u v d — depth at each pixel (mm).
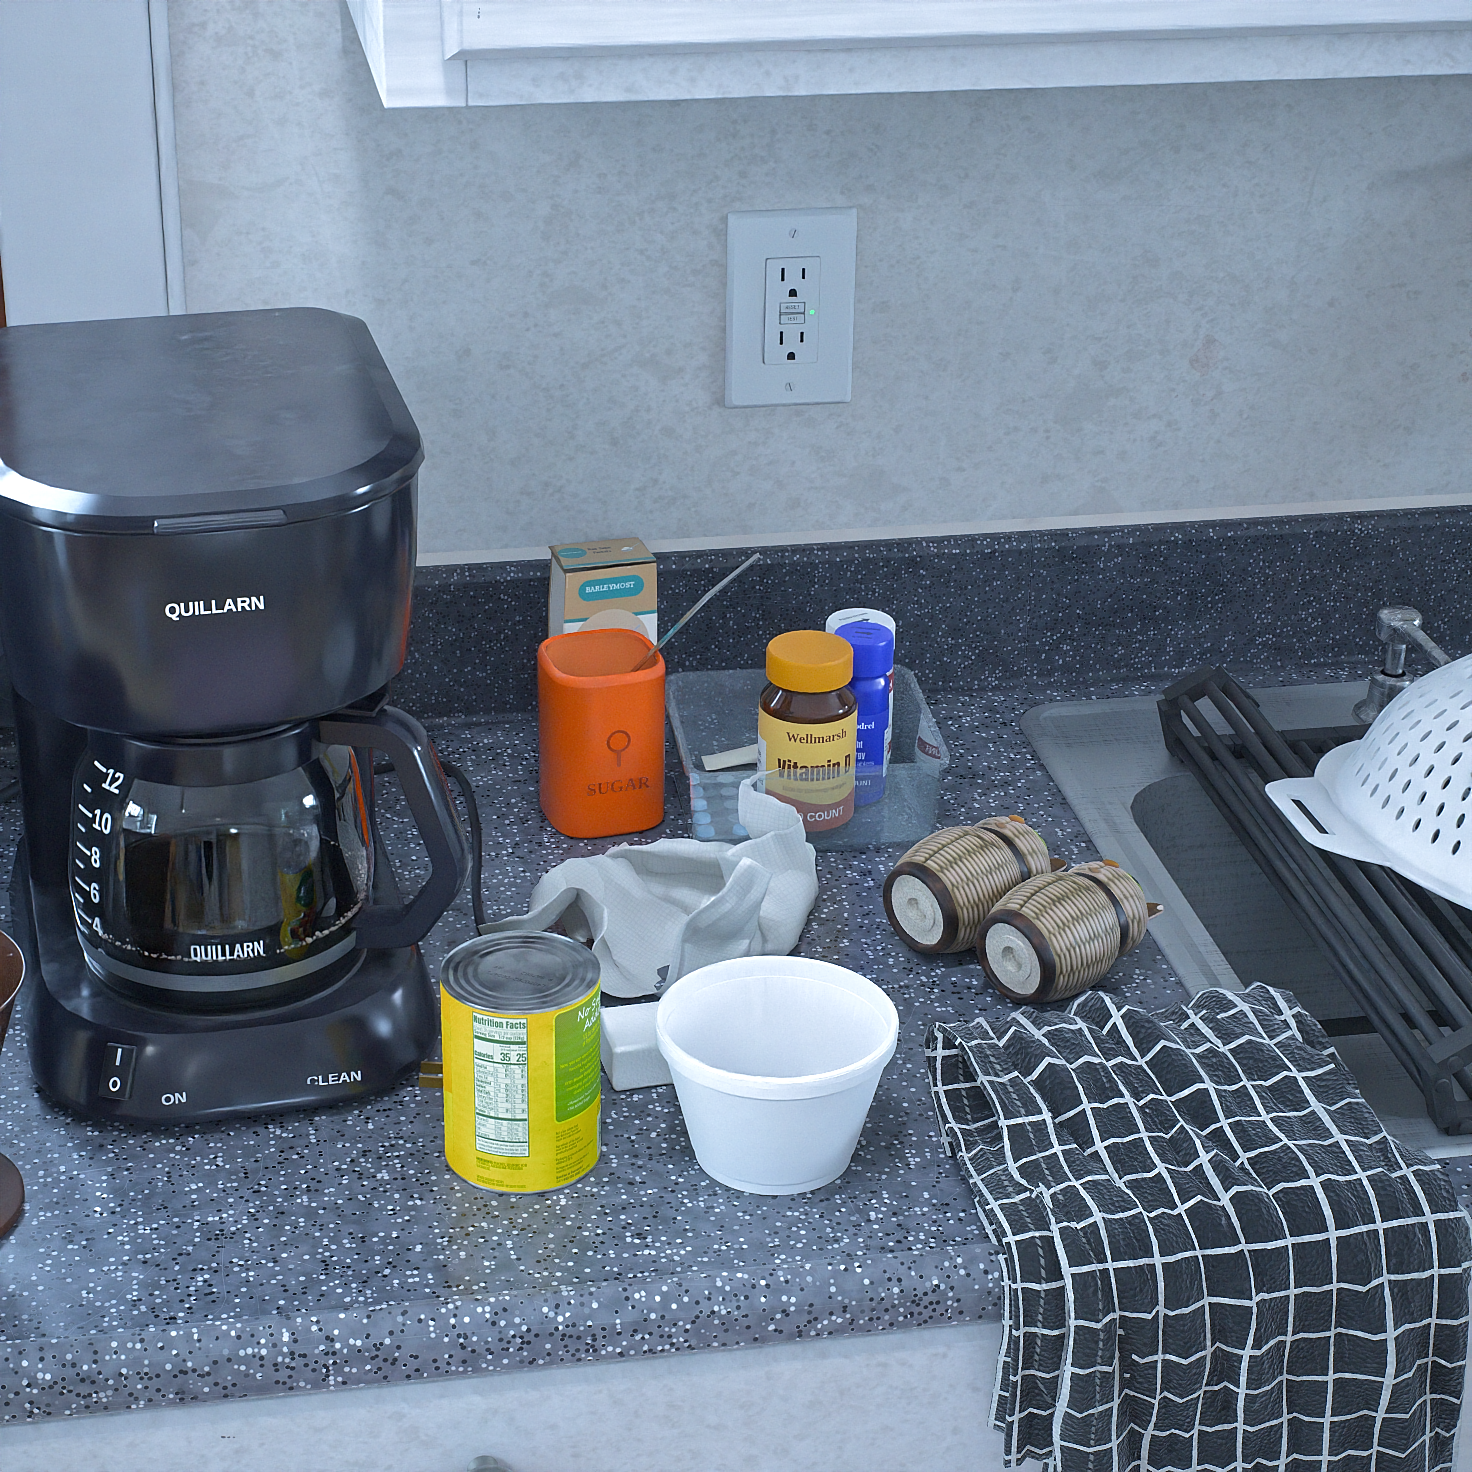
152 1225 1455
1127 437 1973
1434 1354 1473
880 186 1870
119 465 1424
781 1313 1425
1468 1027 1523
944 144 1866
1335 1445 1474
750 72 1516
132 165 1761
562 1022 1448
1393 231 1947
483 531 1918
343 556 1424
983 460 1961
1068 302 1926
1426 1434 1492
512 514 1916
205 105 1773
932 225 1887
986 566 1971
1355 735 1921
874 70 1528
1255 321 1955
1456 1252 1454
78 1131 1525
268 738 1485
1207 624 2019
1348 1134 1479
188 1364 1376
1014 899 1631
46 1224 1454
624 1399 1461
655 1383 1460
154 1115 1512
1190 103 1885
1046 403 1952
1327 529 2007
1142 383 1959
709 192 1852
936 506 1969
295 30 1764
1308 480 2011
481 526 1916
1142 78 1556
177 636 1413
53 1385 1367
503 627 1926
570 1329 1407
